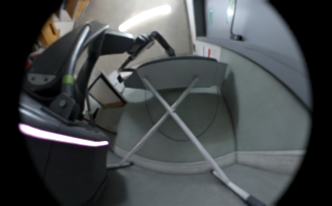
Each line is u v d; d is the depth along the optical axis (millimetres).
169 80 642
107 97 800
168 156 440
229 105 488
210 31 438
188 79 604
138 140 562
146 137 356
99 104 1035
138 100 852
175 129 559
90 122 190
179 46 1393
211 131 465
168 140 519
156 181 209
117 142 575
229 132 393
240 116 311
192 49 1367
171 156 436
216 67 412
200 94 696
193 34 814
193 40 994
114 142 578
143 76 608
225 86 524
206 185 122
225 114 497
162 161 421
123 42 276
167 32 1004
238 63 227
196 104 642
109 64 1727
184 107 655
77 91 81
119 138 601
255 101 151
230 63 323
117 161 329
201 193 81
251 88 173
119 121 737
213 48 479
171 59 456
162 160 427
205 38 510
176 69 526
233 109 418
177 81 644
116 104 886
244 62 164
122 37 220
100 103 992
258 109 128
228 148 319
